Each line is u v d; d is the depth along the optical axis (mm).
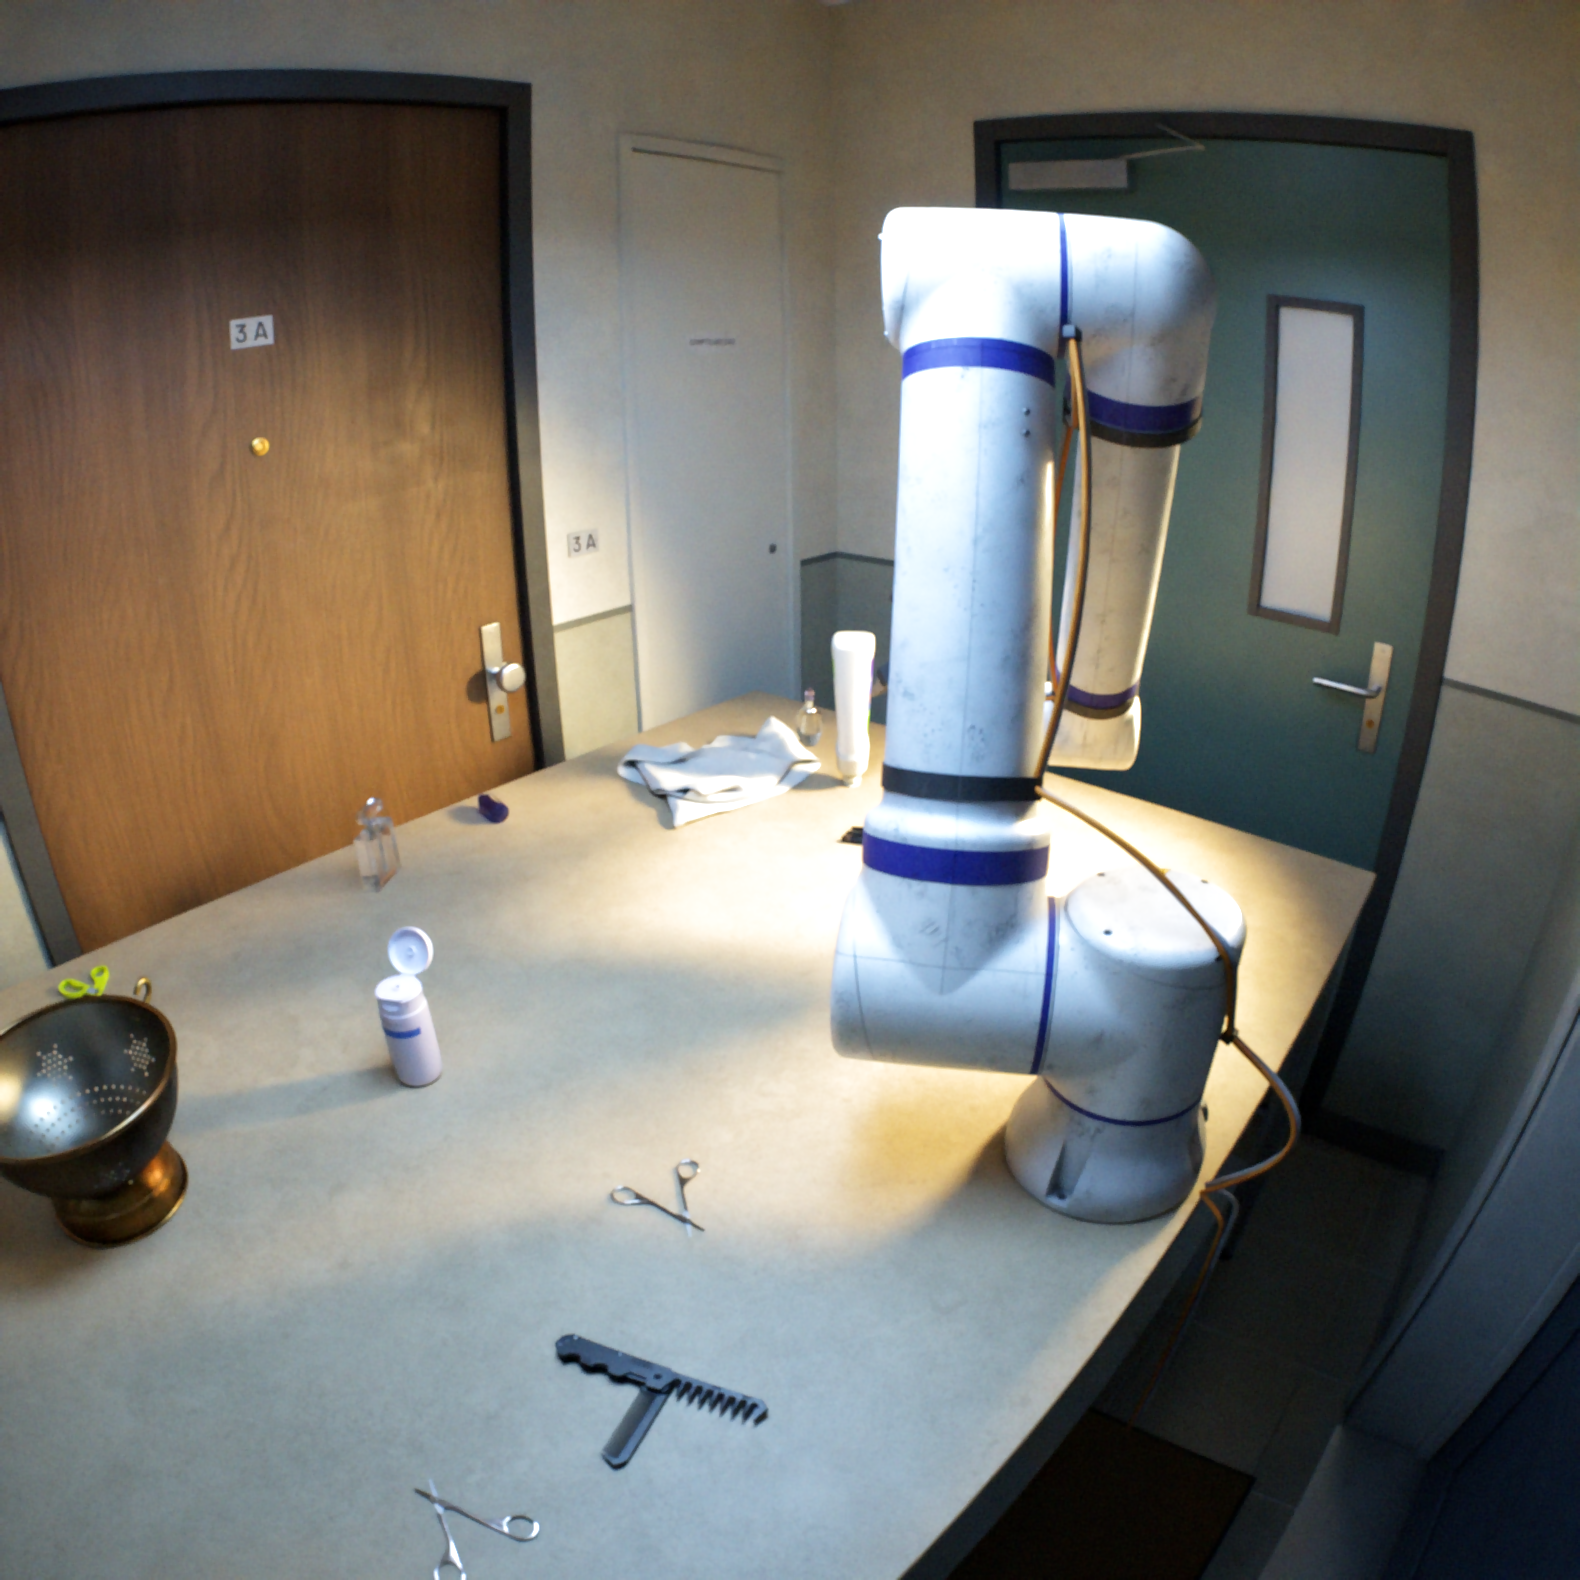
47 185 911
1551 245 1130
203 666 1345
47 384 1027
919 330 767
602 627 1925
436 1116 968
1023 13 1579
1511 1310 1037
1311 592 1713
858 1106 991
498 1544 536
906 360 789
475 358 1552
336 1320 714
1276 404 1631
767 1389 679
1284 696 1802
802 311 2089
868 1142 941
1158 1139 802
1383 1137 1868
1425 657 1558
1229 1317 1576
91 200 971
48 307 987
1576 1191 944
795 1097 1006
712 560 2107
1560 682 1392
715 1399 663
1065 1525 1217
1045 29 1569
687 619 2099
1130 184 1597
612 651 1961
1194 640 1897
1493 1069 1533
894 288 753
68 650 1168
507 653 1786
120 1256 736
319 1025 1100
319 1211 831
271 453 1333
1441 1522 905
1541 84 1000
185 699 1335
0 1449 502
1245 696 1859
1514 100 1051
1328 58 1247
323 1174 877
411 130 1303
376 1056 1054
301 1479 562
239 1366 651
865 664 1593
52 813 1200
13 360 975
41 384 1020
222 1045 1051
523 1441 624
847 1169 908
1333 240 1415
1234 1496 1208
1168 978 730
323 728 1537
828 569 2403
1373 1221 1730
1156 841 1499
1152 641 1961
